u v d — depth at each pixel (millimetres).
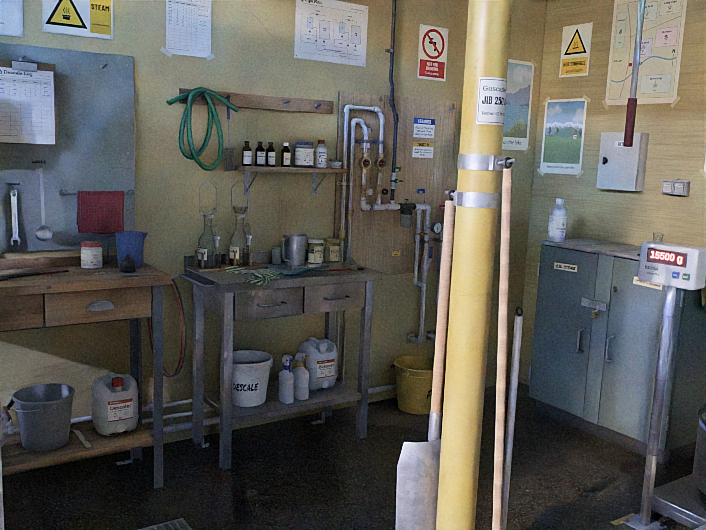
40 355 3005
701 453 2799
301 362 3303
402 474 2101
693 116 3466
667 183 3551
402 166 3892
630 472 3265
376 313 3973
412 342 4156
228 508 2798
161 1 3057
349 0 3569
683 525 2804
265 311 3053
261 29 3331
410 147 3903
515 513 2847
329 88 3583
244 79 3323
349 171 3705
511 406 2255
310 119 3550
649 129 3666
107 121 2994
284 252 3423
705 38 3394
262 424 3662
